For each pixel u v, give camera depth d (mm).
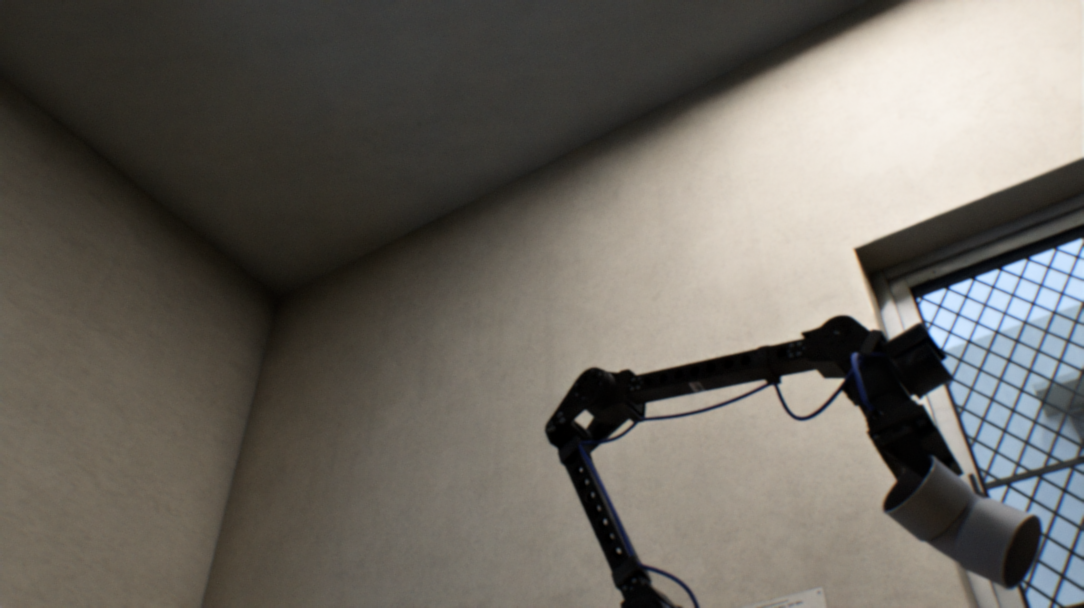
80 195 3142
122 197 3295
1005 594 1810
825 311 2274
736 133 2827
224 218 3494
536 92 3085
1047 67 2332
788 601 1912
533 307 2882
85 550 2682
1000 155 2258
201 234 3553
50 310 2878
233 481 3228
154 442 3022
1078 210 2190
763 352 1336
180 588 2903
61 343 2867
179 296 3347
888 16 2756
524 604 2267
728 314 2435
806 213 2489
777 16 2886
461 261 3236
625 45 2959
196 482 3104
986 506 1035
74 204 3106
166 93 3100
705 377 1381
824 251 2382
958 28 2574
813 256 2392
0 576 2454
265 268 3681
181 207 3456
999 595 1815
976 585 1843
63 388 2815
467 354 2927
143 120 3178
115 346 3032
